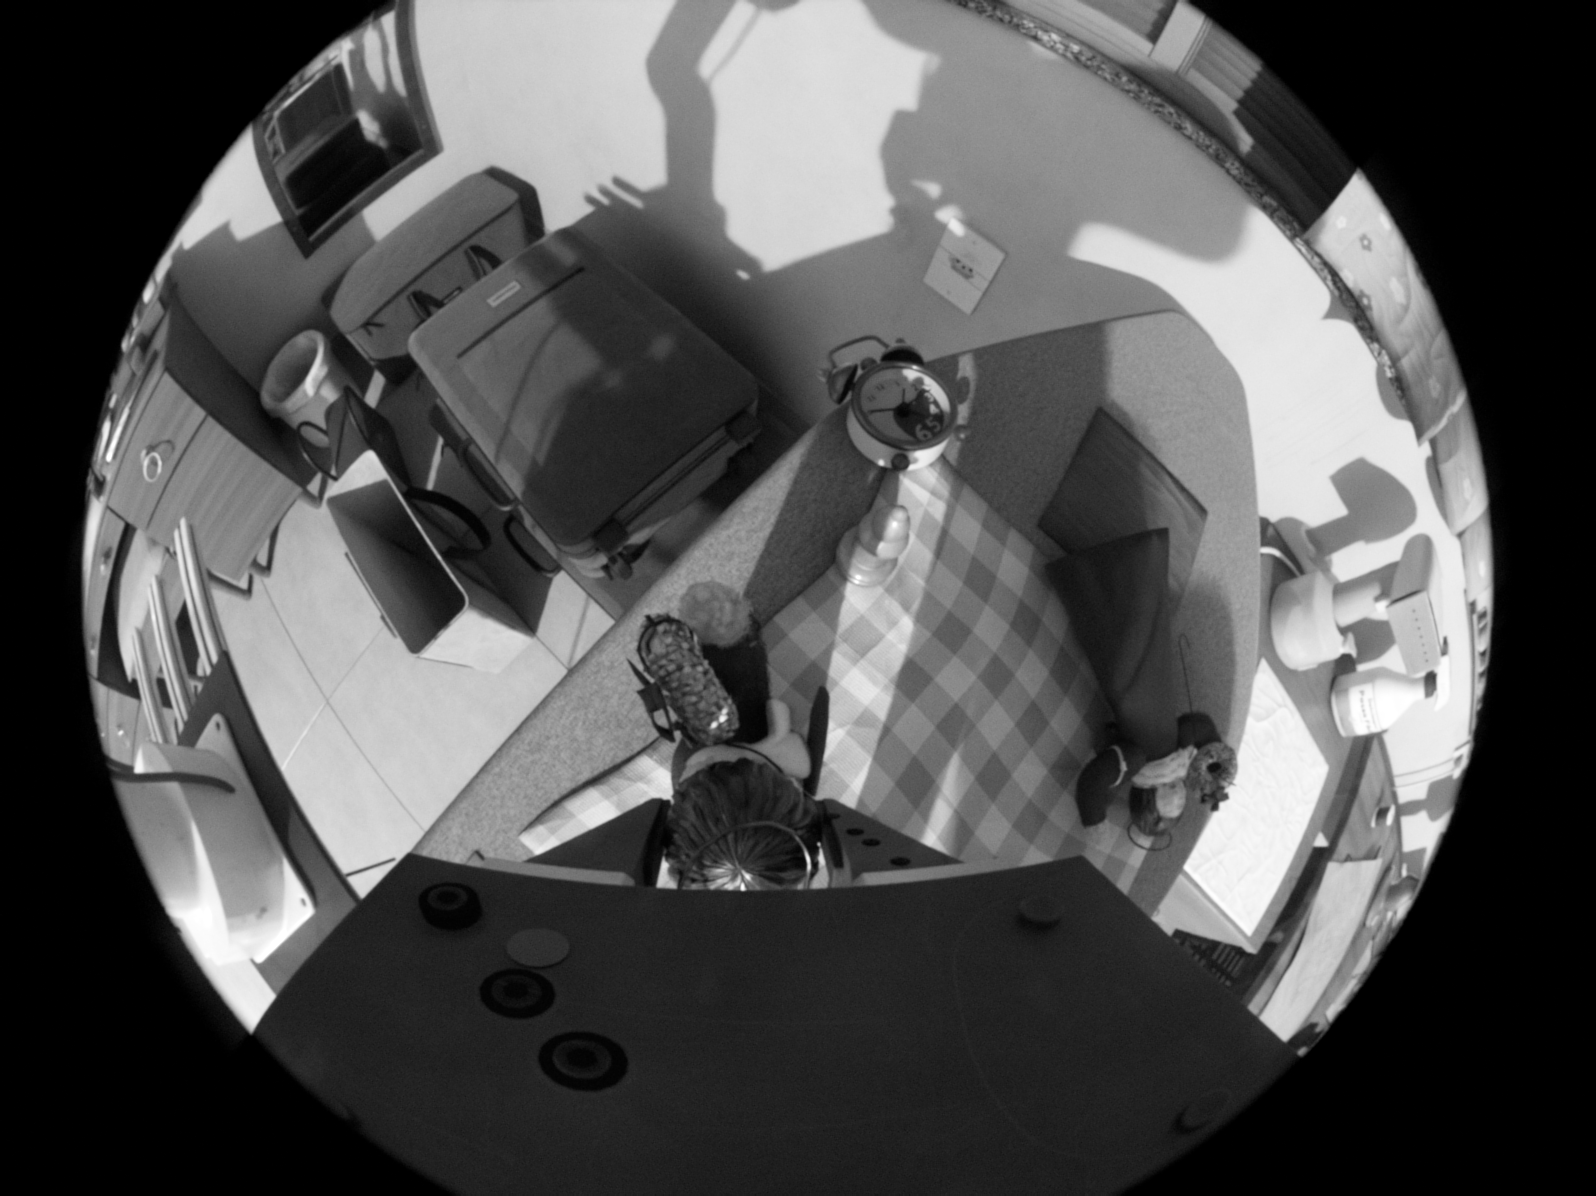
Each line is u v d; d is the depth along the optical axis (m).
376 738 0.997
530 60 0.679
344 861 0.909
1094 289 0.509
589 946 0.054
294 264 0.833
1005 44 0.320
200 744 0.191
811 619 0.283
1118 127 0.327
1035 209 0.480
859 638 0.284
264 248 0.694
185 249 0.366
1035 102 0.365
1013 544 0.306
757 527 0.294
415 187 1.003
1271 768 0.439
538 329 0.741
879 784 0.268
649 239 1.027
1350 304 0.242
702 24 0.477
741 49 0.497
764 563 0.289
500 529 1.139
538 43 0.621
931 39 0.362
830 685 0.277
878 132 0.520
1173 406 0.352
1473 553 0.147
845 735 0.271
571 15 0.525
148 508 0.494
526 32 0.595
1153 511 0.324
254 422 0.843
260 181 0.500
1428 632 0.226
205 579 0.238
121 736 0.444
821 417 1.151
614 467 0.712
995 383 0.333
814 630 0.282
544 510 0.690
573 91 0.726
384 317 0.983
